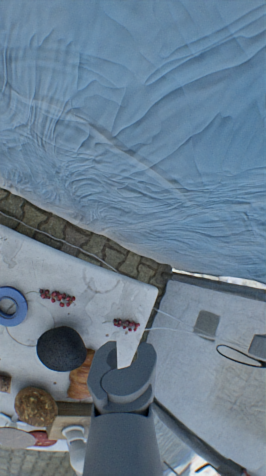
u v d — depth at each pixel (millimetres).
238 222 329
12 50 87
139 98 149
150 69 112
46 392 238
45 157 347
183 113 150
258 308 680
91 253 1063
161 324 1164
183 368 856
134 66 112
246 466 222
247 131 129
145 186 315
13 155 349
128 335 358
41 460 647
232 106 117
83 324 310
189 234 505
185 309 1066
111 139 223
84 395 262
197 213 348
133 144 217
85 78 135
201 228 432
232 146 154
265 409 388
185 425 620
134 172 286
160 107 153
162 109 155
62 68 120
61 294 278
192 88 119
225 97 113
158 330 1157
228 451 352
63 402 267
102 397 121
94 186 411
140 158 245
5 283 244
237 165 176
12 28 60
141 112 167
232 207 287
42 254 278
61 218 975
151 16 60
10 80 132
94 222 755
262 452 239
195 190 273
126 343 355
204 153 186
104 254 1108
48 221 939
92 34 80
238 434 393
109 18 64
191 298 1057
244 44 59
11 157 358
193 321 957
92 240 1068
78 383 255
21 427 206
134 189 332
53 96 166
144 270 1252
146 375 155
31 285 267
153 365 172
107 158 271
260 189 209
